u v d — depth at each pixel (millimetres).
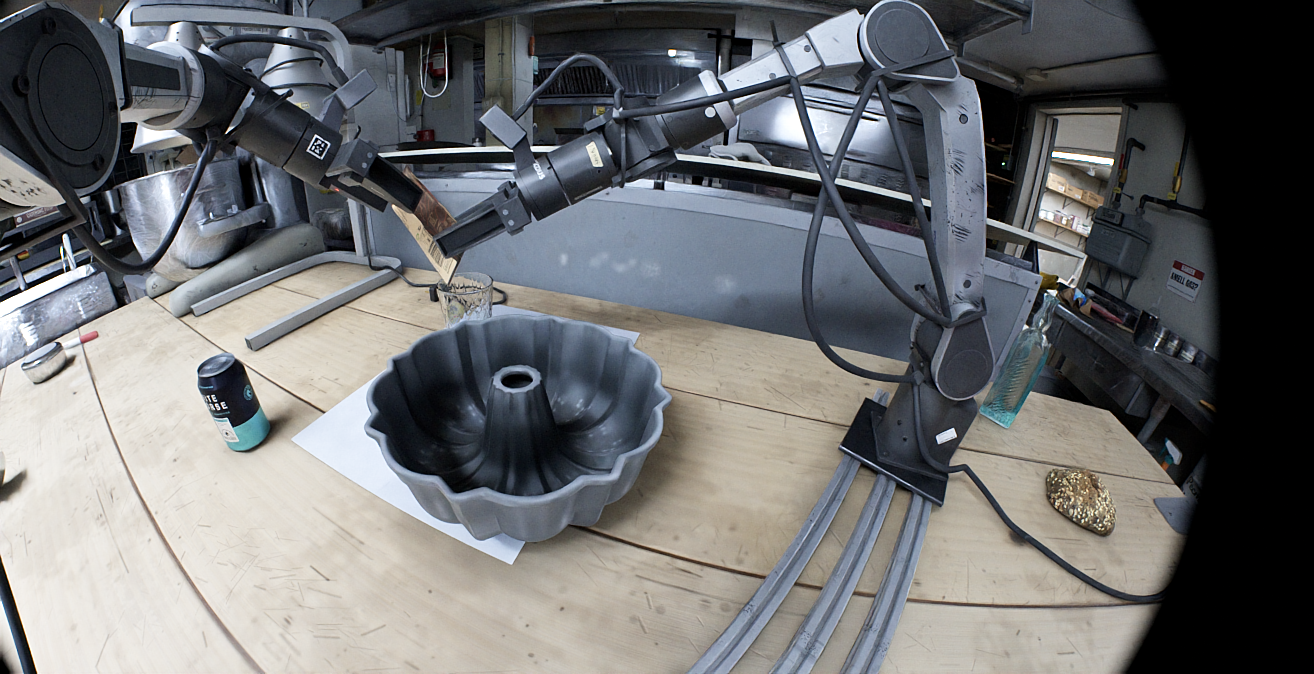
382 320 638
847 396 459
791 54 243
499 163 1476
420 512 305
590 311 686
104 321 605
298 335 581
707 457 375
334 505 300
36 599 110
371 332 598
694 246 780
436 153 961
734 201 706
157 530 227
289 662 171
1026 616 149
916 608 196
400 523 294
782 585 224
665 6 1862
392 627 212
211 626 173
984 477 297
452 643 208
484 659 200
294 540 260
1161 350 515
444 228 380
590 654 207
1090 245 937
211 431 357
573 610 236
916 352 305
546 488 326
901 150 207
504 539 288
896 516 280
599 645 213
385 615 219
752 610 210
